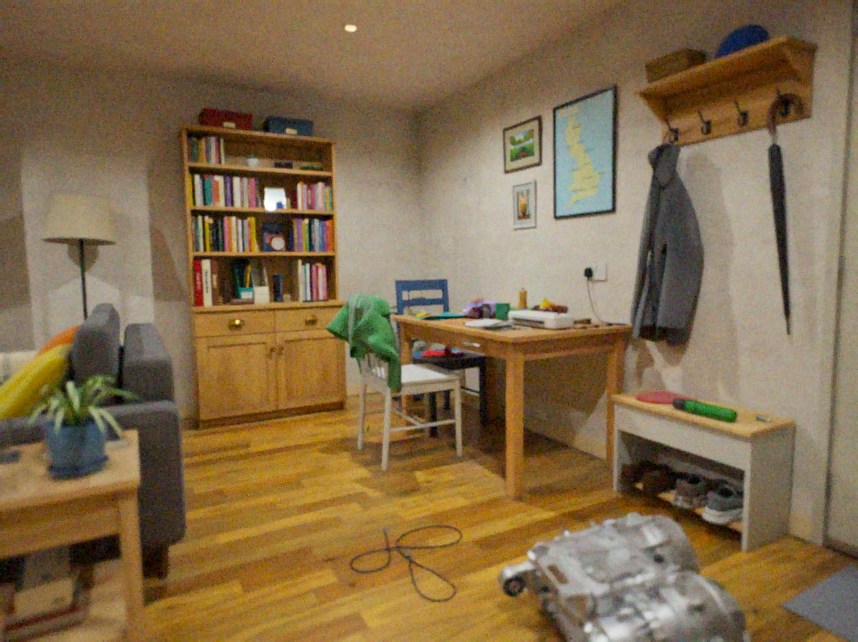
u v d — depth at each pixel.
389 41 3.056
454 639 1.527
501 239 3.610
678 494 2.155
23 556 1.458
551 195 3.163
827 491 1.965
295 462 2.930
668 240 2.346
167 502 1.780
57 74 3.333
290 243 3.933
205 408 3.516
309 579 1.830
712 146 2.285
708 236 2.323
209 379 3.522
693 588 1.332
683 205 2.325
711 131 2.265
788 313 2.015
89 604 1.447
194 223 3.540
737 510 2.043
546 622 1.594
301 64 3.385
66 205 3.135
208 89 3.743
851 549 1.913
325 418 3.774
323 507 2.377
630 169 2.661
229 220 3.640
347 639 1.533
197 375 3.496
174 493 1.792
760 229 2.131
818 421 1.974
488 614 1.634
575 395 3.083
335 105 4.178
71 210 3.137
